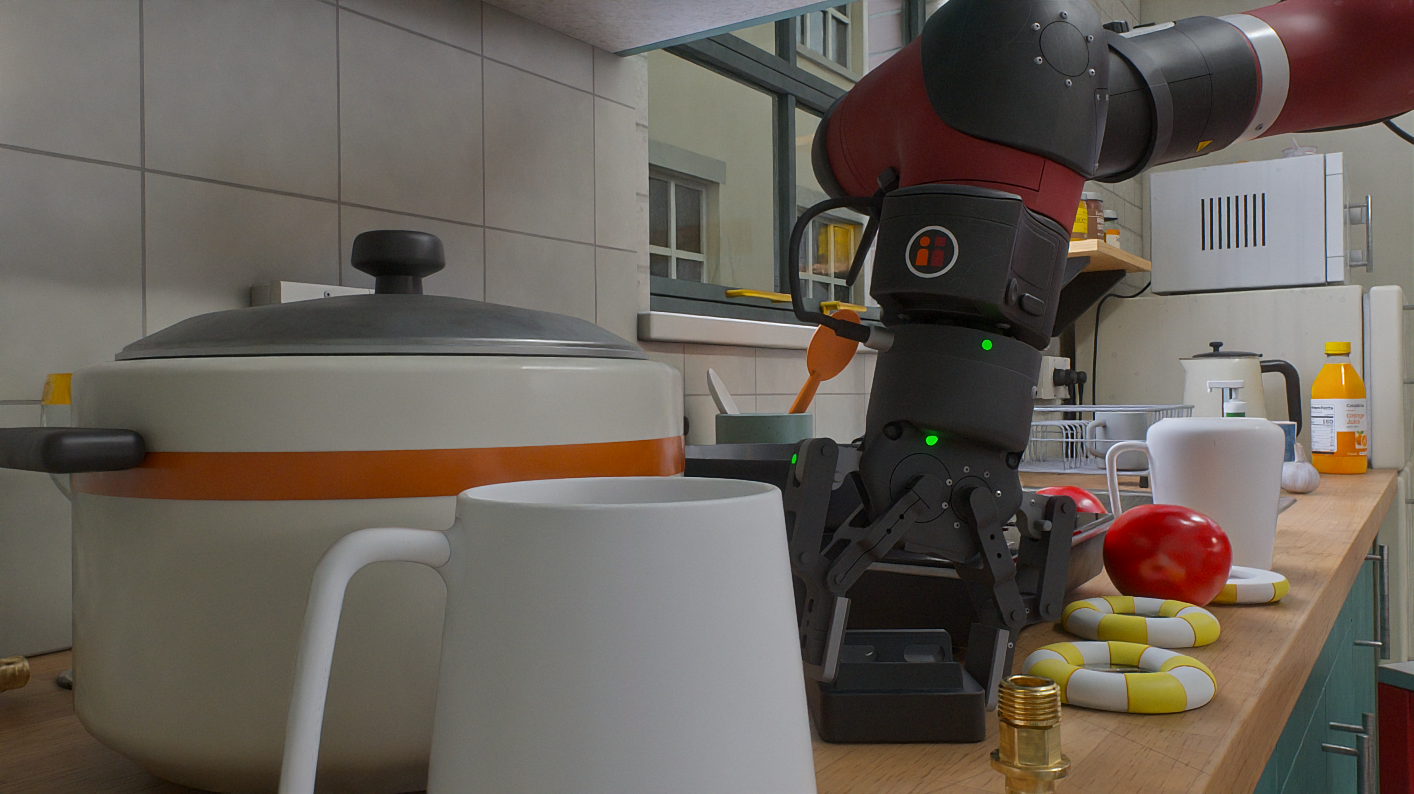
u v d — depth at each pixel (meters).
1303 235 2.158
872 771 0.431
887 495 0.482
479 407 0.371
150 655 0.368
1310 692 1.098
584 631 0.239
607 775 0.235
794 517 0.488
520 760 0.240
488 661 0.247
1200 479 0.883
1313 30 0.725
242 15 0.755
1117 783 0.415
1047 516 0.509
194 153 0.725
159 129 0.706
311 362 0.360
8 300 0.631
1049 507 0.509
